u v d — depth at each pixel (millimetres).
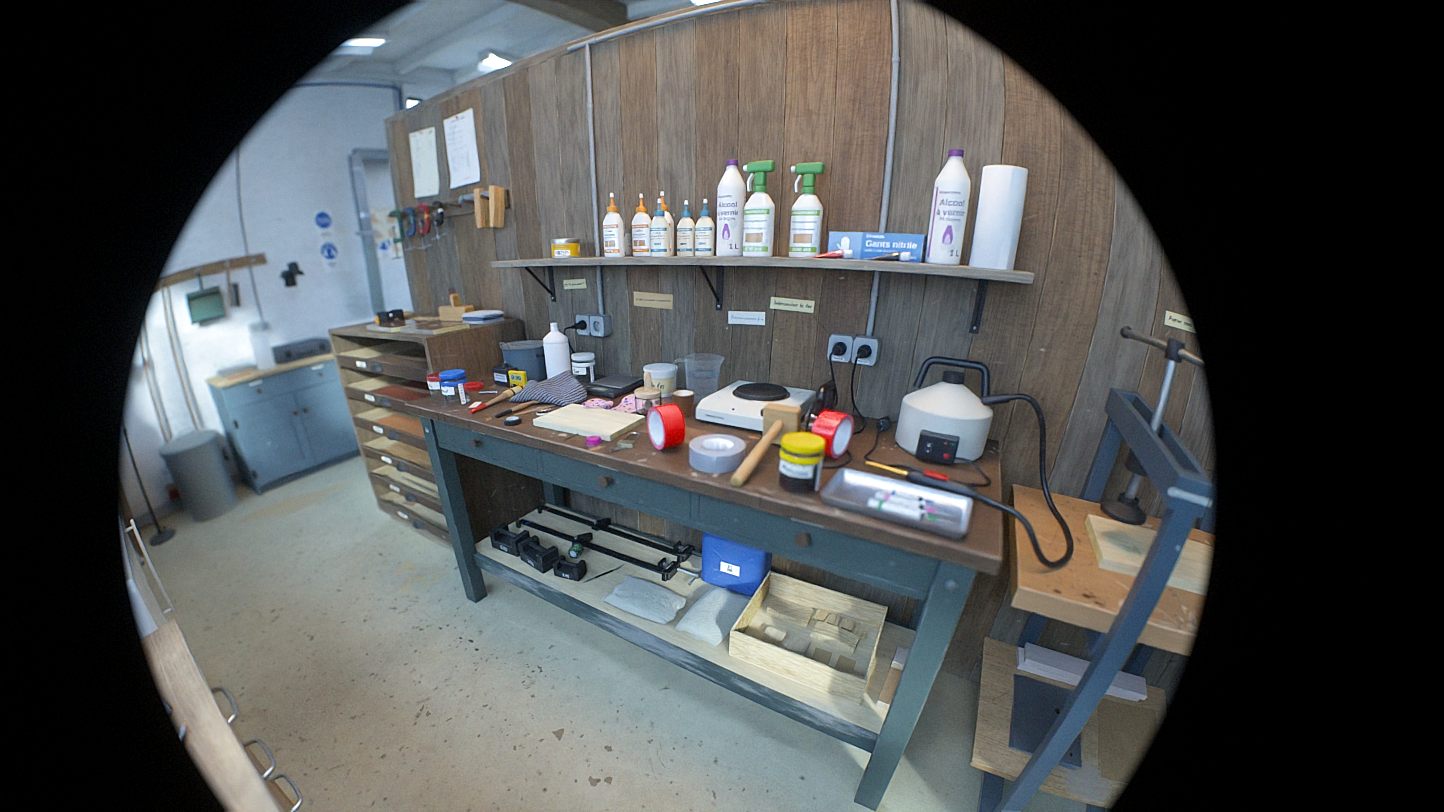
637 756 1399
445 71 3566
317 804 1203
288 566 2256
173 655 758
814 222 1227
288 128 2736
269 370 2832
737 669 1401
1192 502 602
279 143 2729
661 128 1429
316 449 3212
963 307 1195
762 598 1638
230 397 2675
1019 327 1139
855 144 1172
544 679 1666
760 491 1006
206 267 2598
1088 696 805
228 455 3049
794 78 1175
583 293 1857
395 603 2025
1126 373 1034
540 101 1609
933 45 965
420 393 2242
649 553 1940
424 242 2155
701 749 1418
